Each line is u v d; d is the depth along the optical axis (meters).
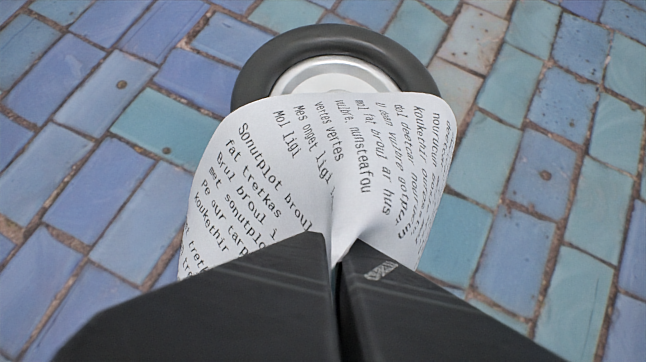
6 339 0.135
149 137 0.168
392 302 0.065
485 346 0.055
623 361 0.151
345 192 0.095
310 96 0.127
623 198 0.178
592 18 0.219
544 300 0.157
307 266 0.075
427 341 0.054
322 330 0.053
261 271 0.070
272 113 0.122
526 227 0.168
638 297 0.161
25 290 0.142
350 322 0.064
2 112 0.167
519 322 0.153
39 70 0.176
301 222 0.113
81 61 0.179
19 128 0.165
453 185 0.172
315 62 0.140
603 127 0.191
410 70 0.136
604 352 0.152
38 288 0.143
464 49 0.201
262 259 0.075
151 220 0.156
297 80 0.138
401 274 0.079
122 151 0.165
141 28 0.188
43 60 0.178
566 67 0.203
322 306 0.060
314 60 0.140
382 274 0.077
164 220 0.156
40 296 0.142
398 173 0.103
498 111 0.189
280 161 0.115
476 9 0.212
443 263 0.159
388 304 0.064
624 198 0.178
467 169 0.176
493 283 0.158
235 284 0.063
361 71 0.141
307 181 0.109
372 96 0.129
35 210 0.153
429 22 0.205
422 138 0.121
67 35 0.184
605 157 0.185
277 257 0.077
